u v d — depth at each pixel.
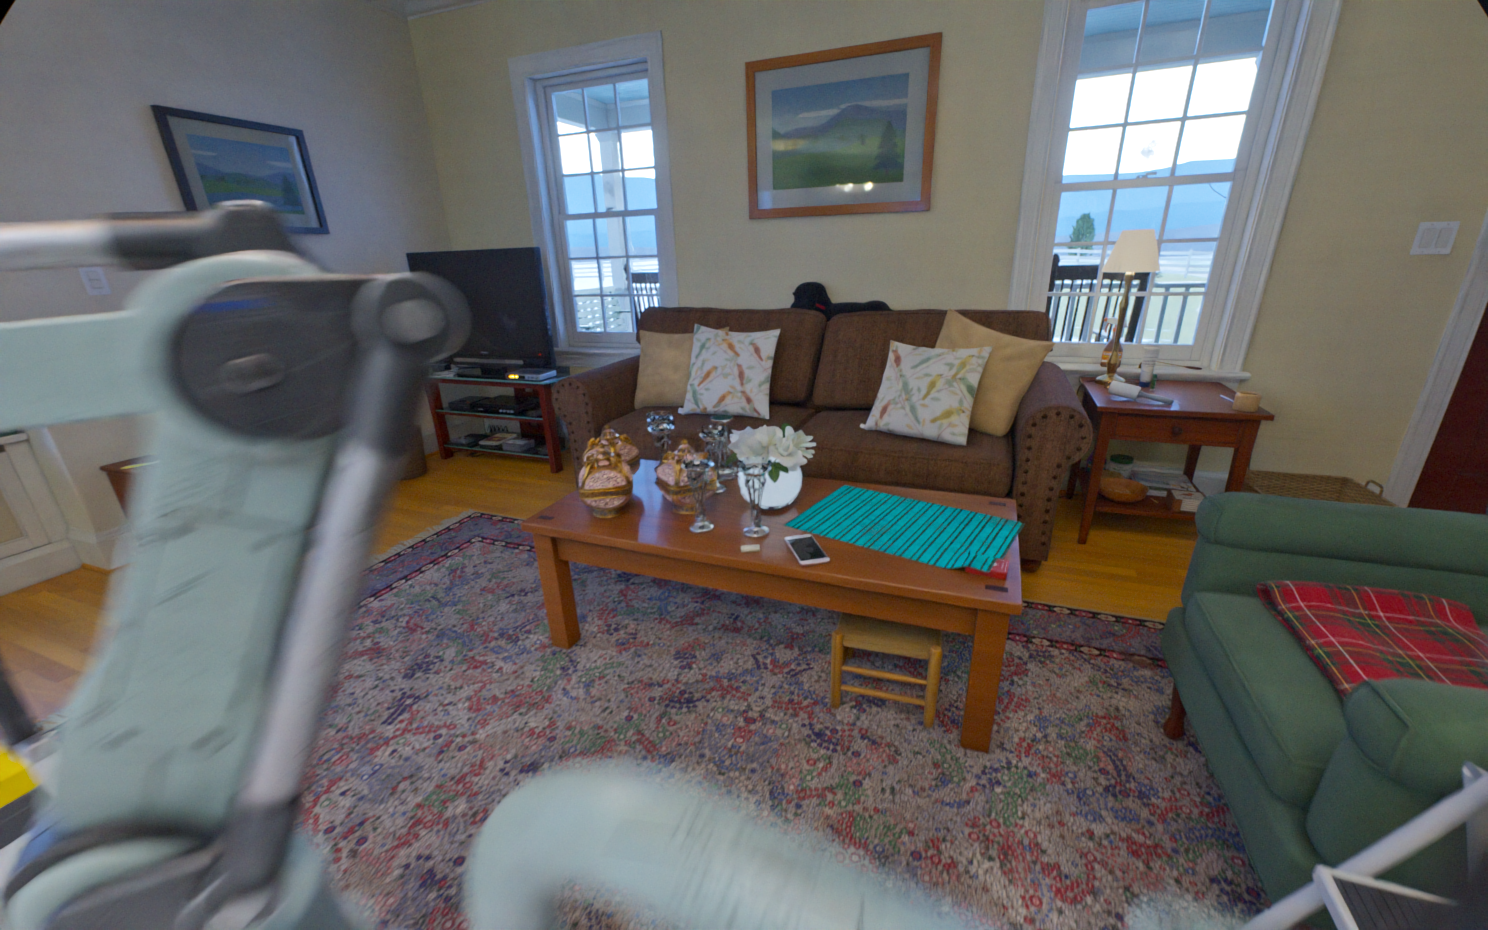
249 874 0.189
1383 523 1.198
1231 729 1.081
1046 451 2.085
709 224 3.224
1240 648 1.126
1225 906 1.120
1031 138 2.560
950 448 2.323
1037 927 1.094
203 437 0.178
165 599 0.191
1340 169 2.261
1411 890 0.680
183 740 0.201
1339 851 0.809
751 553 1.547
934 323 2.653
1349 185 2.267
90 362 0.184
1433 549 1.167
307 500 0.201
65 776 0.189
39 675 1.879
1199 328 2.653
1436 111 2.117
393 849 1.276
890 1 2.592
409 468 3.476
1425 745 0.703
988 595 1.326
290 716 0.182
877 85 2.701
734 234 3.193
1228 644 1.148
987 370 2.408
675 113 3.088
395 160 3.483
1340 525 1.217
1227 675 1.103
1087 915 1.111
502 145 3.516
